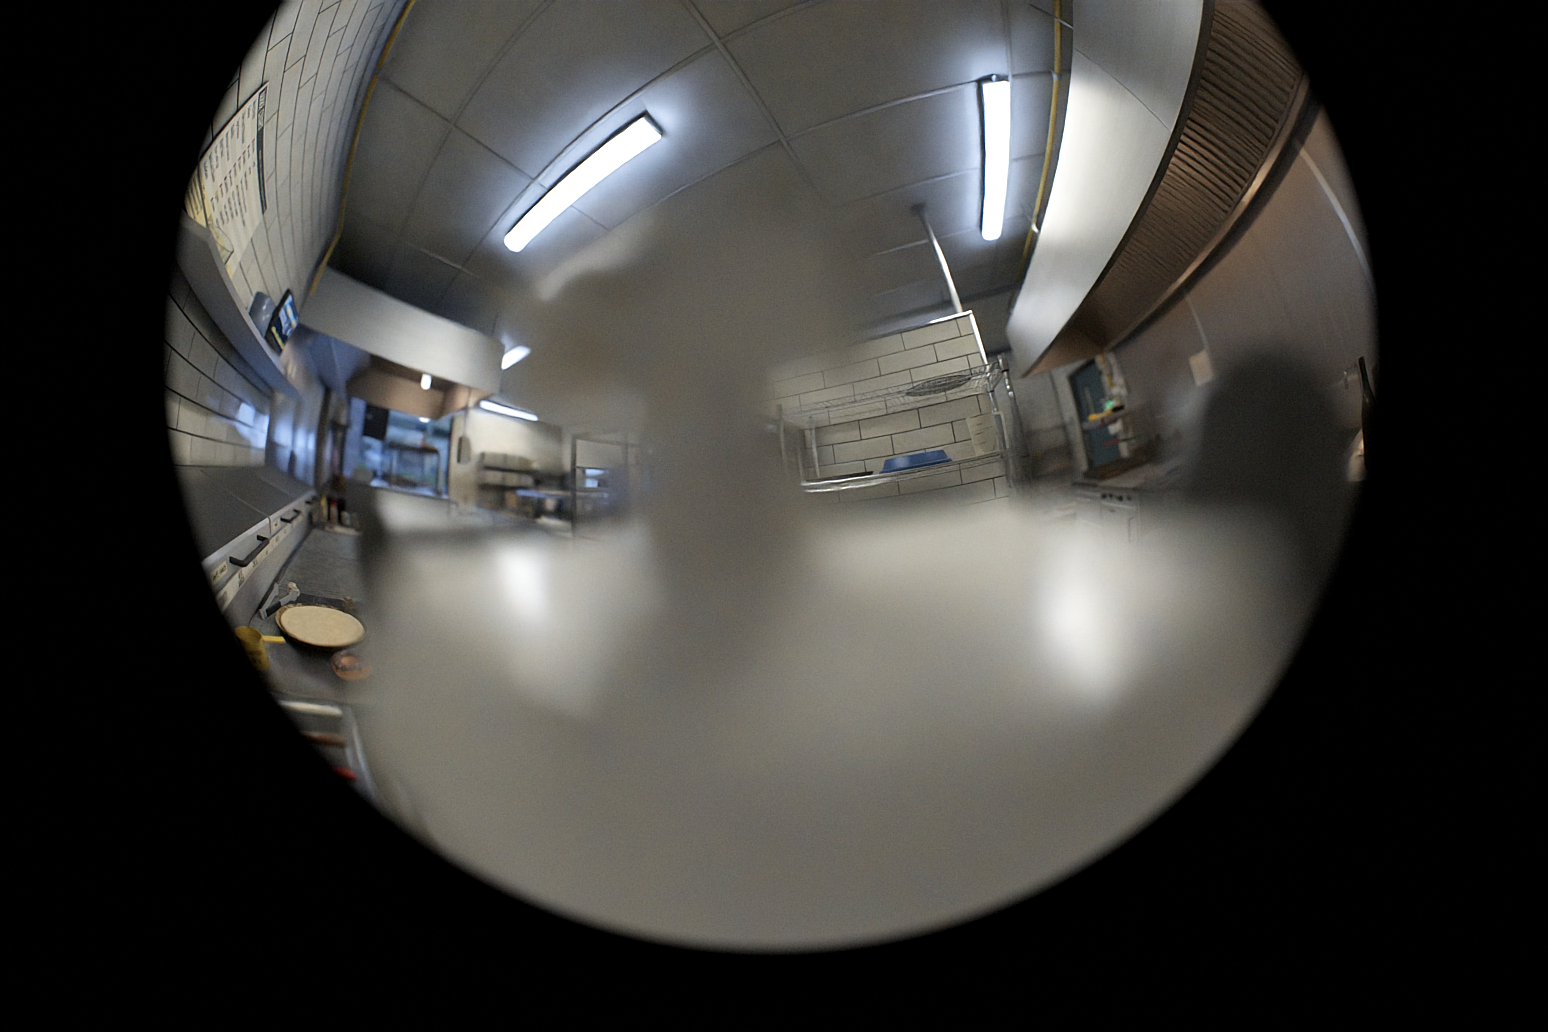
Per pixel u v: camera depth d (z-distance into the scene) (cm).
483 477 471.8
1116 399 226.2
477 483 475.5
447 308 229.1
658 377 7.5
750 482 6.2
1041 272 175.4
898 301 310.9
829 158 6.7
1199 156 52.5
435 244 158.2
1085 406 322.0
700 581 5.4
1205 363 101.0
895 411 163.6
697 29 89.4
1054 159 143.4
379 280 164.6
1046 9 60.8
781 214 6.8
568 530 302.1
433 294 205.4
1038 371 268.9
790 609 5.6
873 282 5.6
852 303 5.8
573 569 9.5
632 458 6.5
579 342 7.1
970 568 6.9
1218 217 60.6
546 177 142.9
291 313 52.9
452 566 7.0
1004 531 8.8
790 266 6.5
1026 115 119.6
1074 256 126.8
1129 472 158.5
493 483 511.5
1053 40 74.3
